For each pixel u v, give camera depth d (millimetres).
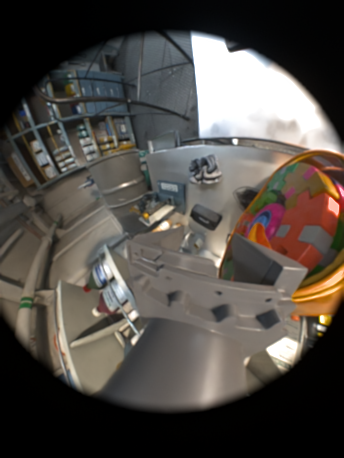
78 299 212
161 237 65
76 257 596
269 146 364
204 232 402
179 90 435
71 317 129
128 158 378
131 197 502
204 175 213
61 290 170
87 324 155
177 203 401
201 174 221
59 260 566
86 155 955
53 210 924
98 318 217
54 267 498
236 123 95
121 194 459
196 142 781
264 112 51
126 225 635
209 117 117
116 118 853
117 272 235
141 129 1083
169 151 266
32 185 470
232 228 277
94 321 189
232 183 198
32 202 413
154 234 71
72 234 888
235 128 103
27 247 332
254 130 83
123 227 680
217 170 197
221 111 95
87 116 517
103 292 251
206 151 192
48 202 819
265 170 121
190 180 243
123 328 233
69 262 552
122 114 847
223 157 173
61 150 575
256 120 69
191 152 222
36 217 528
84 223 1052
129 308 330
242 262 61
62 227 1116
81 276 471
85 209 1419
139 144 1350
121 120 926
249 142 460
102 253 581
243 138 118
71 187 1066
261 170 128
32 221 498
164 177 369
